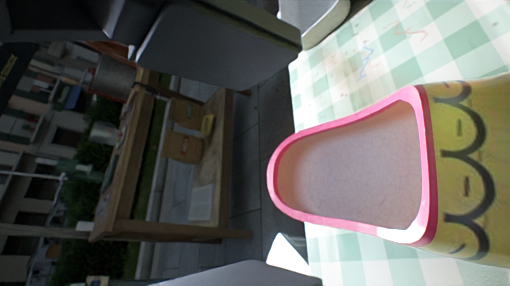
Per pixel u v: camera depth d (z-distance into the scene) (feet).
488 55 0.628
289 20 1.322
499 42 0.617
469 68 0.654
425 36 0.771
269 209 4.743
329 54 1.097
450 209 0.384
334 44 1.089
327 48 1.118
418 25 0.799
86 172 4.240
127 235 4.717
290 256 1.679
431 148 0.405
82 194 11.157
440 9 0.756
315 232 0.906
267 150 5.302
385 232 0.498
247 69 0.250
